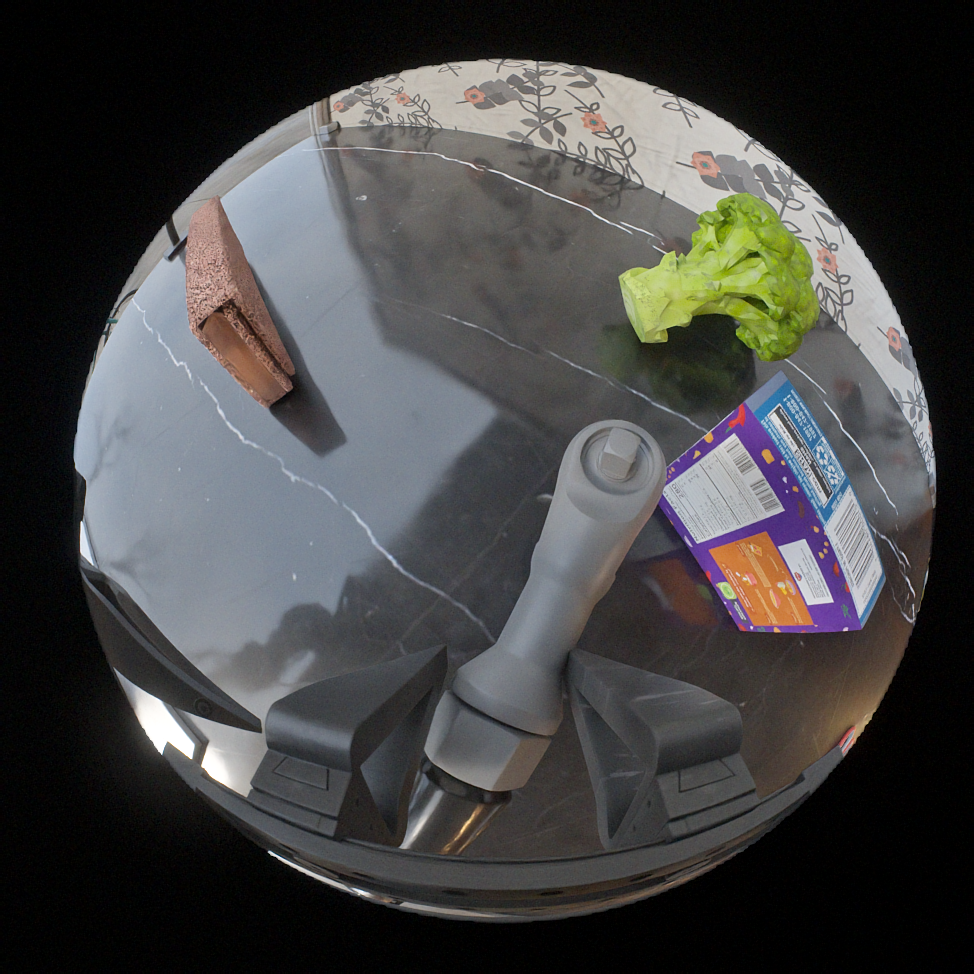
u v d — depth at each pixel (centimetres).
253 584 24.4
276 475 26.5
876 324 26.7
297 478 26.4
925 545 26.5
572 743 22.5
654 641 24.4
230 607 23.8
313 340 29.4
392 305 30.4
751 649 24.2
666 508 25.8
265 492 26.1
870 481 28.1
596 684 9.5
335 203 34.9
